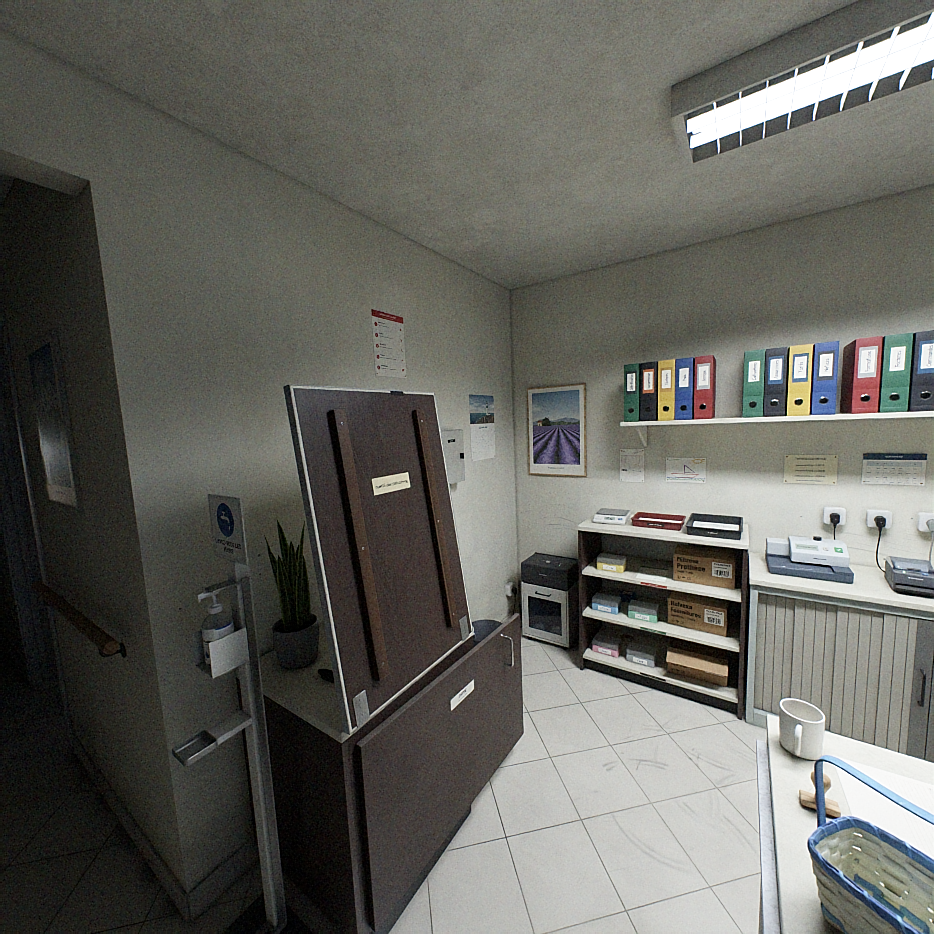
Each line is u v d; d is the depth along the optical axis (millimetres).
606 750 1879
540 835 1509
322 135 1299
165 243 1186
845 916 595
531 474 2969
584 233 2073
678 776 1728
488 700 1613
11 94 933
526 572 2790
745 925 1219
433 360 2221
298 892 1358
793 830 771
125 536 1216
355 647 1093
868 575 1895
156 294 1172
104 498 1289
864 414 1735
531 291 2821
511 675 1759
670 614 2260
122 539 1235
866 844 668
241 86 1101
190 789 1280
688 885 1328
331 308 1666
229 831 1384
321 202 1614
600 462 2690
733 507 2298
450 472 2248
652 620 2284
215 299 1302
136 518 1147
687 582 2184
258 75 1070
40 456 1719
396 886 1222
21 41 943
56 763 1946
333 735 1086
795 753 907
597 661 2424
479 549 2667
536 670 2502
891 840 647
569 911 1272
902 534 1926
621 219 1942
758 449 2202
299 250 1541
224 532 1110
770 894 697
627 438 2576
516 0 908
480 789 1586
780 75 1040
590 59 1066
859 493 1995
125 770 1532
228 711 1370
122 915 1315
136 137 1124
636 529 2257
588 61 1072
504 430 2903
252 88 1109
